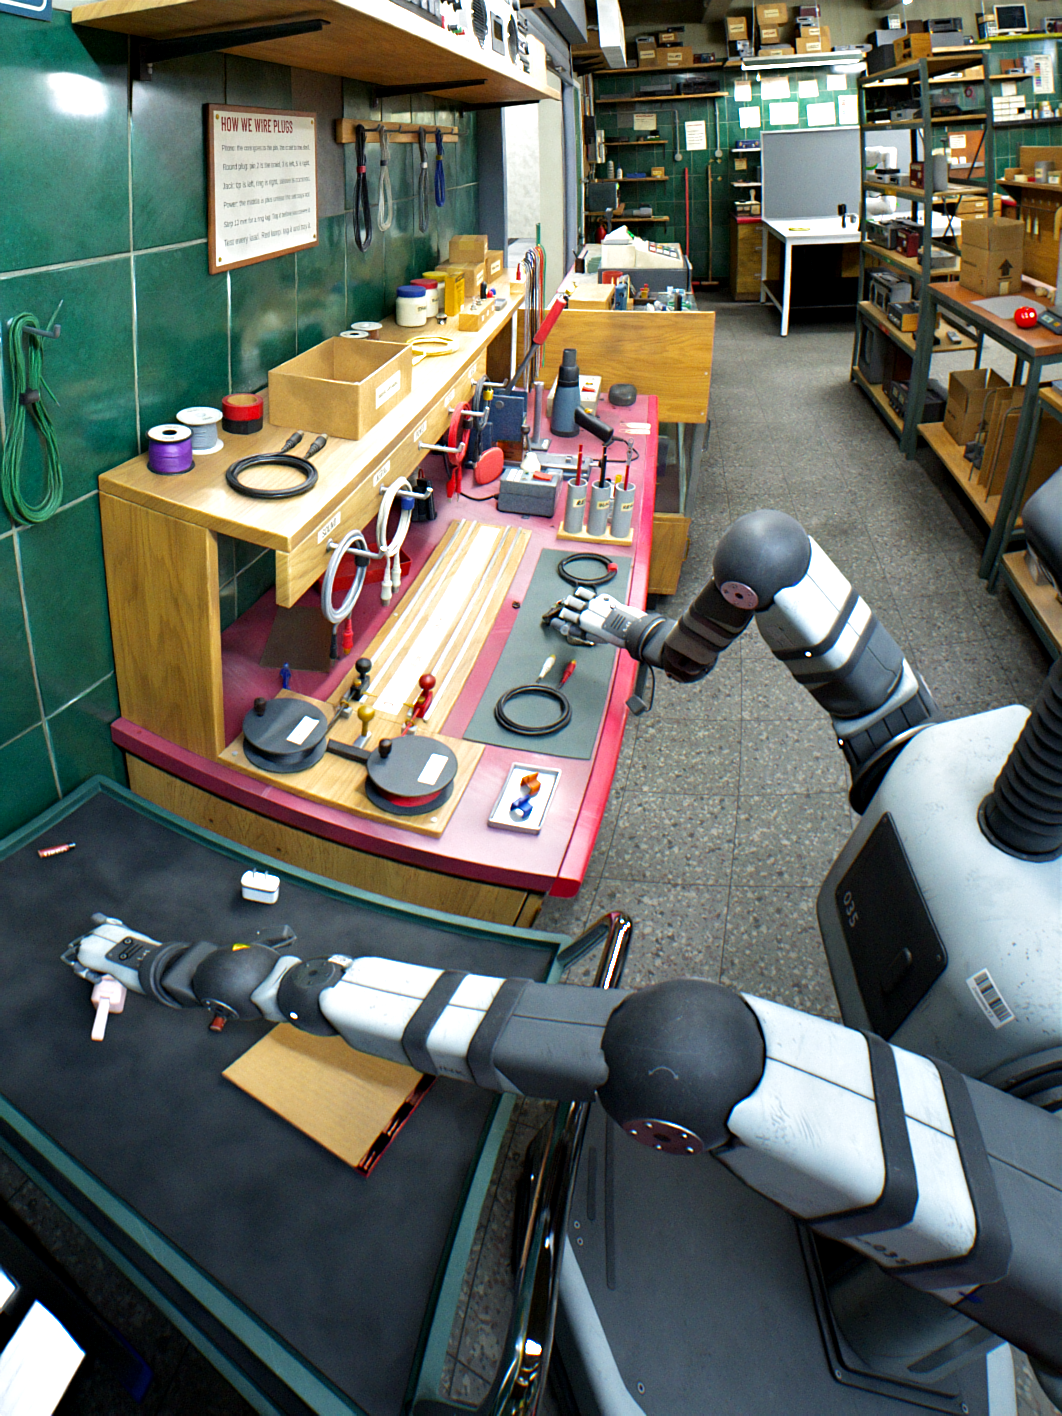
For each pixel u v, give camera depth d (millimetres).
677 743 1084
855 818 573
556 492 1154
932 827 145
